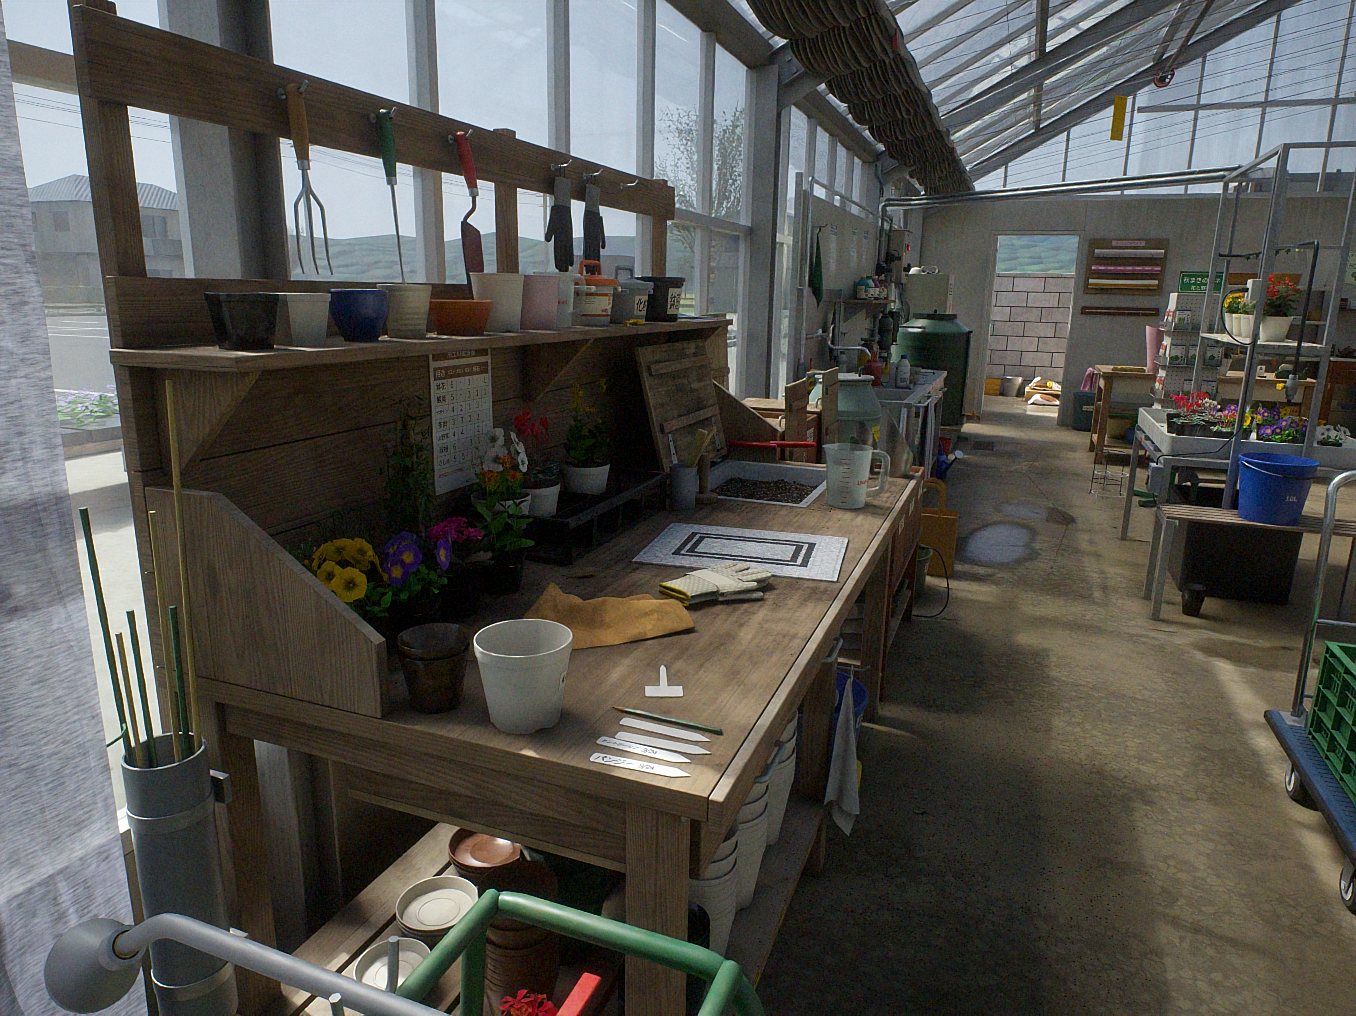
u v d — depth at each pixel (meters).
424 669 1.071
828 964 1.767
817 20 3.140
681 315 2.726
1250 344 3.586
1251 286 3.518
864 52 3.632
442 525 1.415
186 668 1.193
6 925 0.816
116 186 1.093
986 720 2.800
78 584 0.841
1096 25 5.907
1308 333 8.318
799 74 3.824
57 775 0.841
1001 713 2.849
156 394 1.144
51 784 0.837
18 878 0.824
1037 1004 1.674
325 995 0.618
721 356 3.354
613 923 0.726
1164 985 1.725
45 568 0.809
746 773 1.005
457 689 1.107
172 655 1.198
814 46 3.449
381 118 1.456
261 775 1.560
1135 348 8.882
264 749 1.542
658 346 2.387
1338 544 4.921
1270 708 2.915
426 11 1.814
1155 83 8.066
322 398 1.430
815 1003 1.668
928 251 9.404
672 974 1.047
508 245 1.934
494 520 1.465
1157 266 8.598
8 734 0.800
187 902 1.160
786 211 4.590
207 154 1.305
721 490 2.553
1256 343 3.577
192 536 1.133
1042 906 1.946
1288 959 1.797
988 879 2.034
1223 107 8.212
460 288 1.755
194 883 1.161
